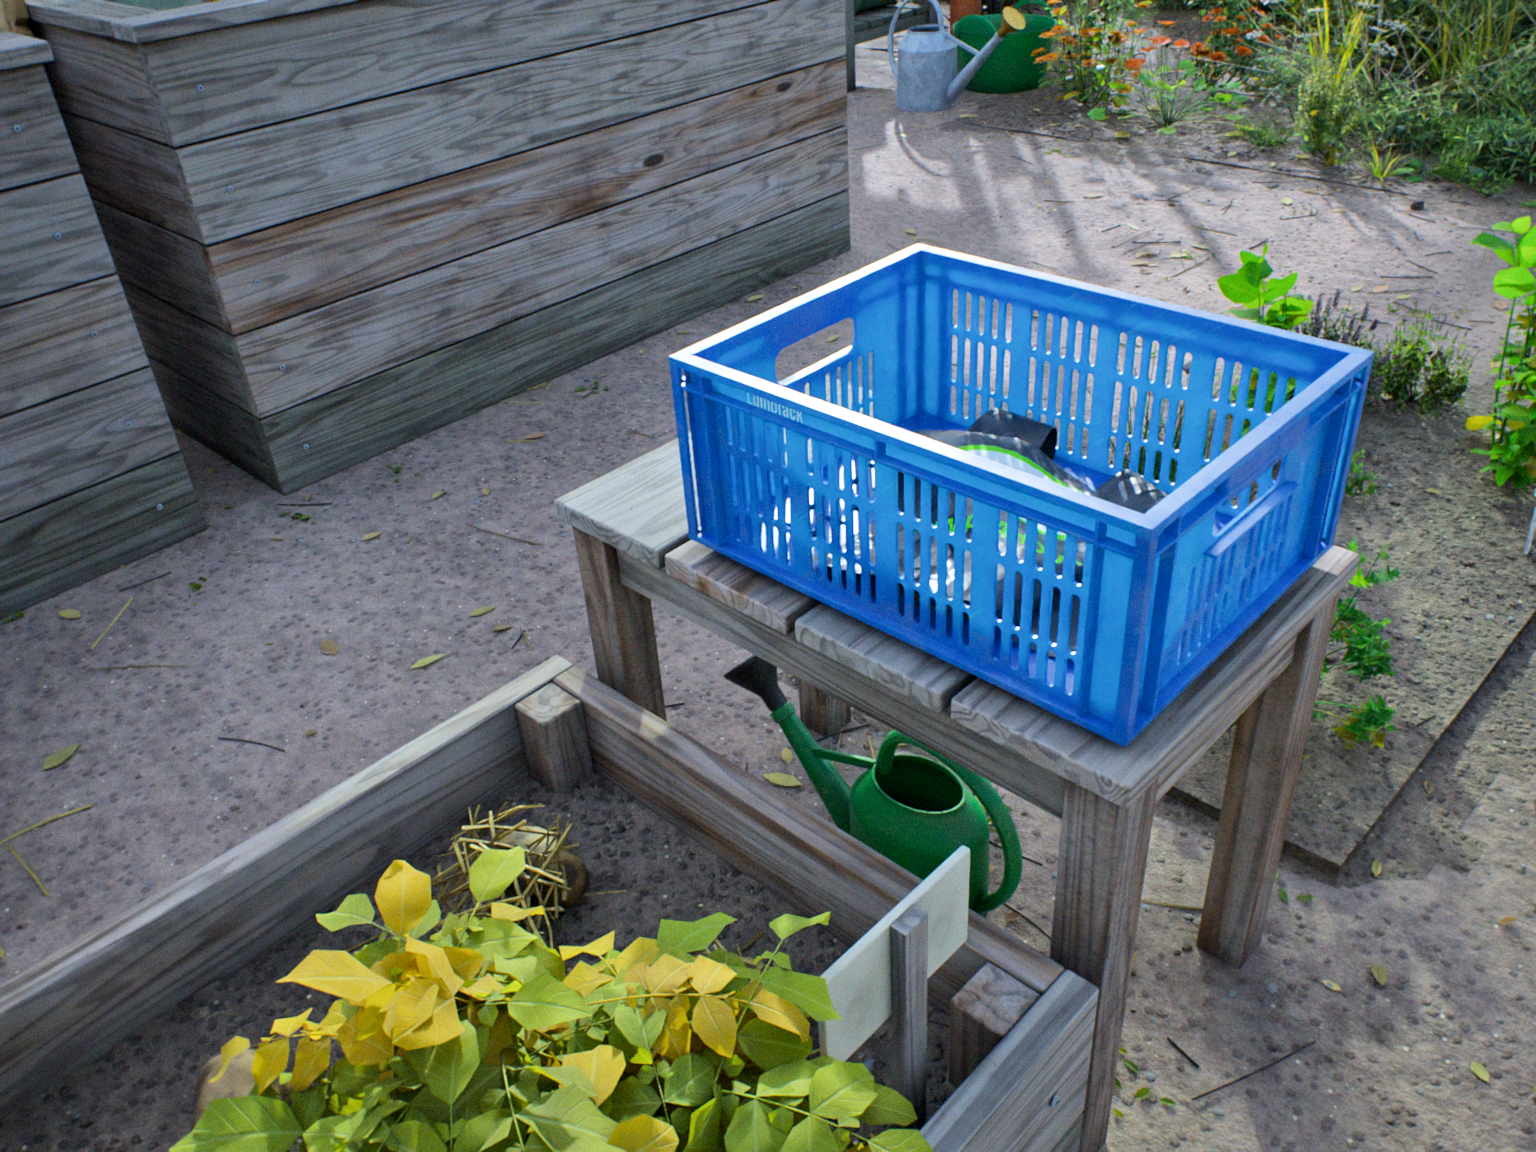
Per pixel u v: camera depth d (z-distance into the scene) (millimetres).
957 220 3028
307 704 1613
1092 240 2858
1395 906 1242
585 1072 601
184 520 1969
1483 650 1535
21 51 1587
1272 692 1025
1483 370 2200
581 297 2383
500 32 2072
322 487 2097
